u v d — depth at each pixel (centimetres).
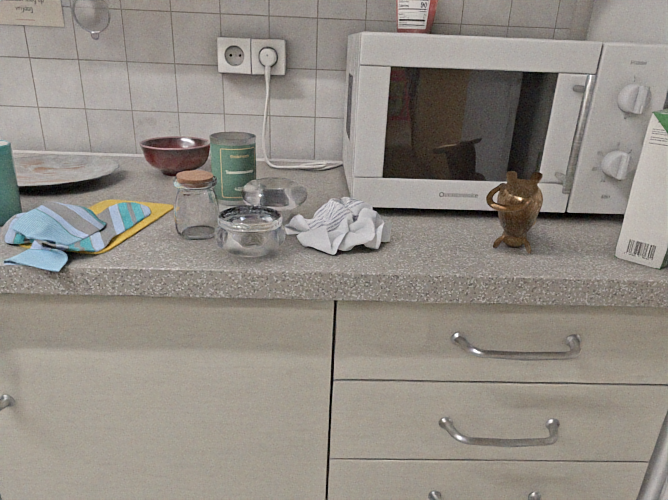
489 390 74.0
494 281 62.9
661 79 75.7
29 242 65.4
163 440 75.8
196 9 105.7
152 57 108.9
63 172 98.7
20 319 67.5
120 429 74.8
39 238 63.0
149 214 77.9
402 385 73.3
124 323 68.2
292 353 70.7
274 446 76.8
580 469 80.3
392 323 69.4
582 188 81.8
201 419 74.5
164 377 71.6
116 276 61.2
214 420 74.7
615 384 74.6
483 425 76.4
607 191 82.1
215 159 82.7
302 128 115.4
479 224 81.0
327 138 116.4
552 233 78.3
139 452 76.5
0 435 74.6
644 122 78.1
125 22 106.2
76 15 105.5
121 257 63.6
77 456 76.5
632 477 81.2
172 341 69.4
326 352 70.8
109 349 69.6
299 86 112.0
